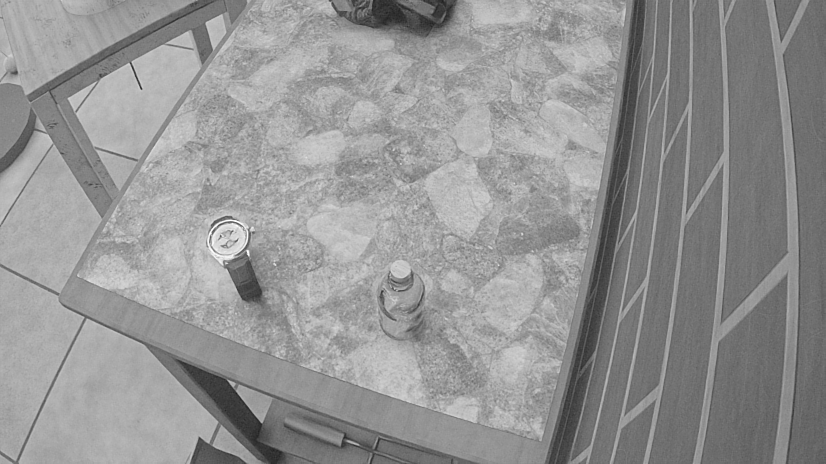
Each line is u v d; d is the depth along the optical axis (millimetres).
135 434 1333
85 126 1822
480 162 669
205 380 842
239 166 671
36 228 1628
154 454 1310
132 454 1307
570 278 597
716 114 358
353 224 632
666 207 446
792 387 173
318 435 1103
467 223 630
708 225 325
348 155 676
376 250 616
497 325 574
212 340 569
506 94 720
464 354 560
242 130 697
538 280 597
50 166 1744
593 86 727
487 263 607
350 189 653
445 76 735
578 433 528
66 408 1358
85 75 824
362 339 569
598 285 685
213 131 698
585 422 514
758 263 236
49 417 1344
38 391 1378
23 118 1778
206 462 868
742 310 240
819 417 148
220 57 761
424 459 1102
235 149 683
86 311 585
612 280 602
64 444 1310
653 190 512
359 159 673
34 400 1365
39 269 1559
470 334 570
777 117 248
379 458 1104
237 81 738
